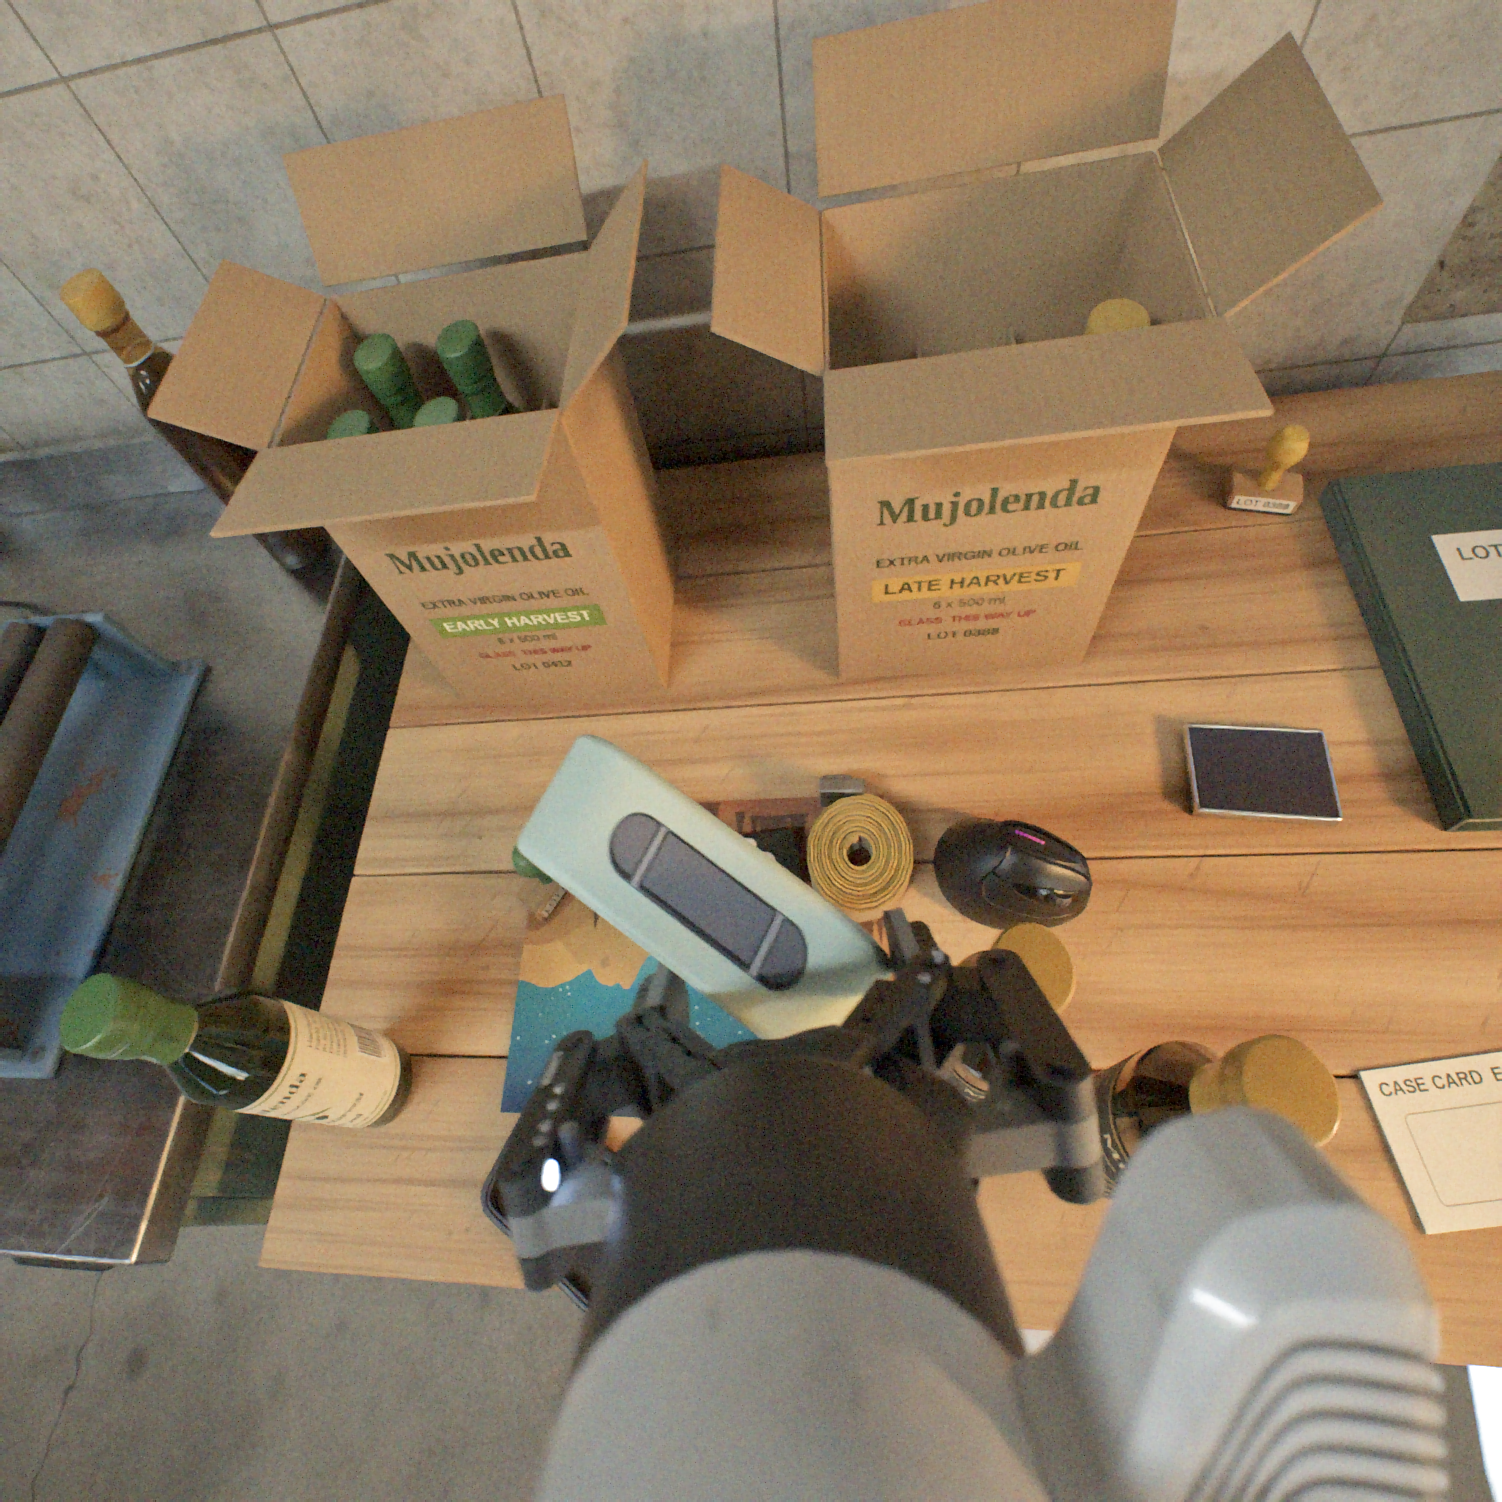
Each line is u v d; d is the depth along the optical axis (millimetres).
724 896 242
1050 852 555
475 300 589
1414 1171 486
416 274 733
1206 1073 330
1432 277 689
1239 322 735
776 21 563
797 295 475
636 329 769
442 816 733
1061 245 536
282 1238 598
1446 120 594
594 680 735
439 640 692
